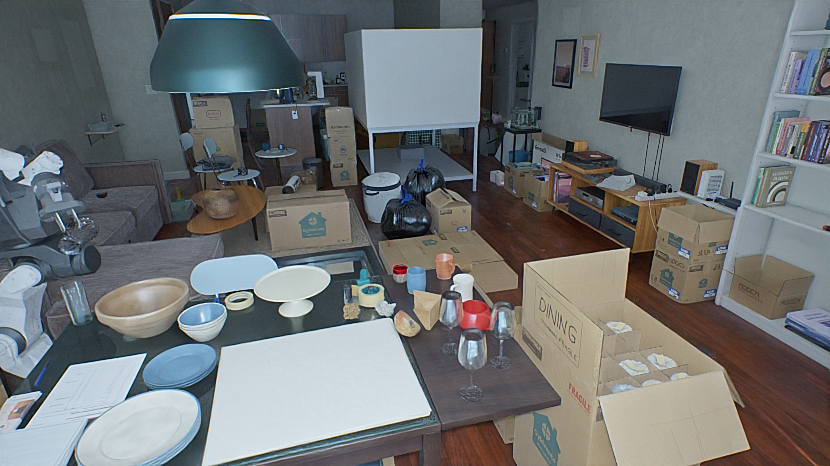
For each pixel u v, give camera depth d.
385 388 1.375
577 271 1.837
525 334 1.819
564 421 1.610
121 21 5.763
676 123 3.834
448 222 4.354
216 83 1.091
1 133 3.780
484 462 2.076
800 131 2.654
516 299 3.369
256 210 4.033
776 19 3.001
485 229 4.637
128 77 5.980
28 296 1.947
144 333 1.617
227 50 1.096
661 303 3.292
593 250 4.132
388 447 1.255
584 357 1.439
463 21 7.554
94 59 5.731
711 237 3.100
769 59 3.066
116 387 1.421
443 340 1.620
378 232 4.611
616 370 1.681
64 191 1.641
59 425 1.260
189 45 1.090
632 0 4.170
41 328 2.094
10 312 1.953
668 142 3.935
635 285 3.536
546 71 5.653
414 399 1.330
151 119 6.206
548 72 5.612
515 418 2.011
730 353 2.769
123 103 6.065
